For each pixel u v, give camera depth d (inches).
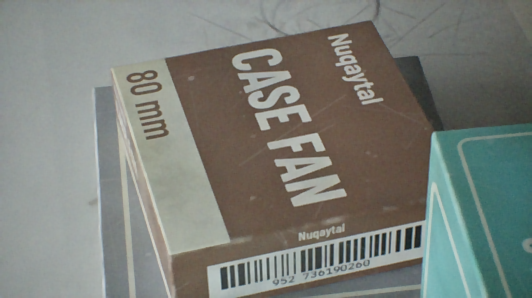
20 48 24.18
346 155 17.98
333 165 17.84
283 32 24.34
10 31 24.56
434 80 23.19
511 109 22.56
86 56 23.96
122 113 19.03
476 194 12.51
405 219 17.41
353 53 19.63
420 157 17.91
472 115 22.48
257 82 19.19
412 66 21.27
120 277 18.06
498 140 13.06
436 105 22.70
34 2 25.22
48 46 24.20
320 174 17.72
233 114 18.68
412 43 23.99
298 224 17.03
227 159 17.98
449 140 13.08
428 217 13.79
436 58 23.65
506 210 12.34
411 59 21.41
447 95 22.88
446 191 12.74
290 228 17.00
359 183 17.57
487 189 12.55
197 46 24.10
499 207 12.37
